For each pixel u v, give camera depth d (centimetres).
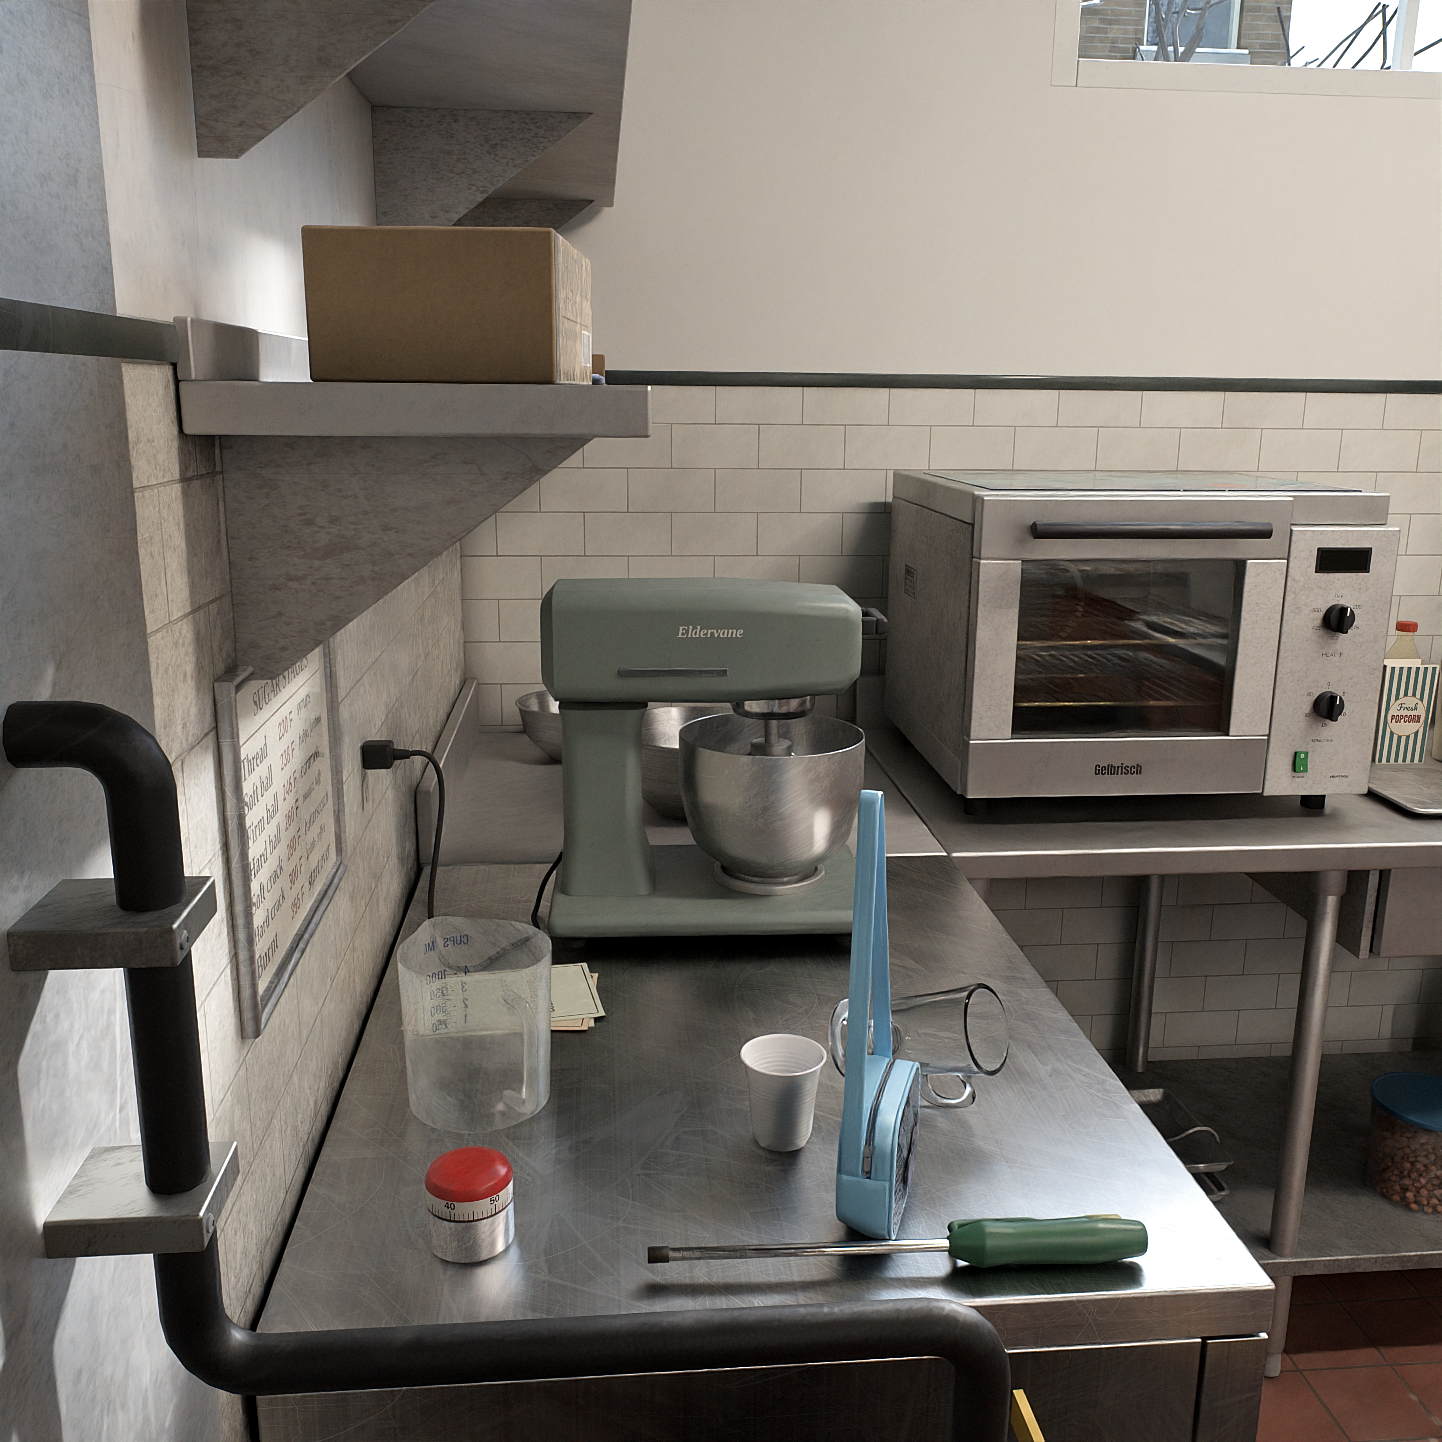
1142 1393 94.0
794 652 146.9
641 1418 90.5
